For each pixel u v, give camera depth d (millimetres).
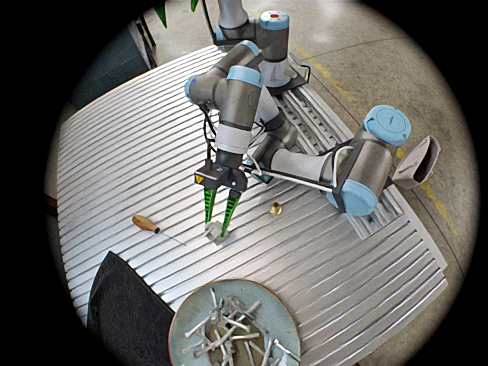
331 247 496
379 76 1818
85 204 575
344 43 2035
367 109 1658
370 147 330
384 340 410
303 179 350
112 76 1044
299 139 580
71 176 619
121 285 475
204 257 502
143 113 691
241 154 355
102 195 587
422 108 1658
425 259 470
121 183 592
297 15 2304
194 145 625
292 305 452
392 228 505
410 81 1796
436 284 455
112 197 578
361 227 480
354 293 454
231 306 412
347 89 1752
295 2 2480
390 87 1759
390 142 332
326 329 429
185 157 610
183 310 422
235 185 365
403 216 515
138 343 423
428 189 1369
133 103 716
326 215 526
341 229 511
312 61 1914
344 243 498
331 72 1844
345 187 311
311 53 1966
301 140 578
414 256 475
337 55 1947
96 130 685
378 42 2057
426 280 459
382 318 429
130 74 1100
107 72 1003
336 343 416
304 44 2033
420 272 462
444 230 1252
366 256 483
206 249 507
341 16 2301
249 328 396
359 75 1823
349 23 2224
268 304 437
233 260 495
